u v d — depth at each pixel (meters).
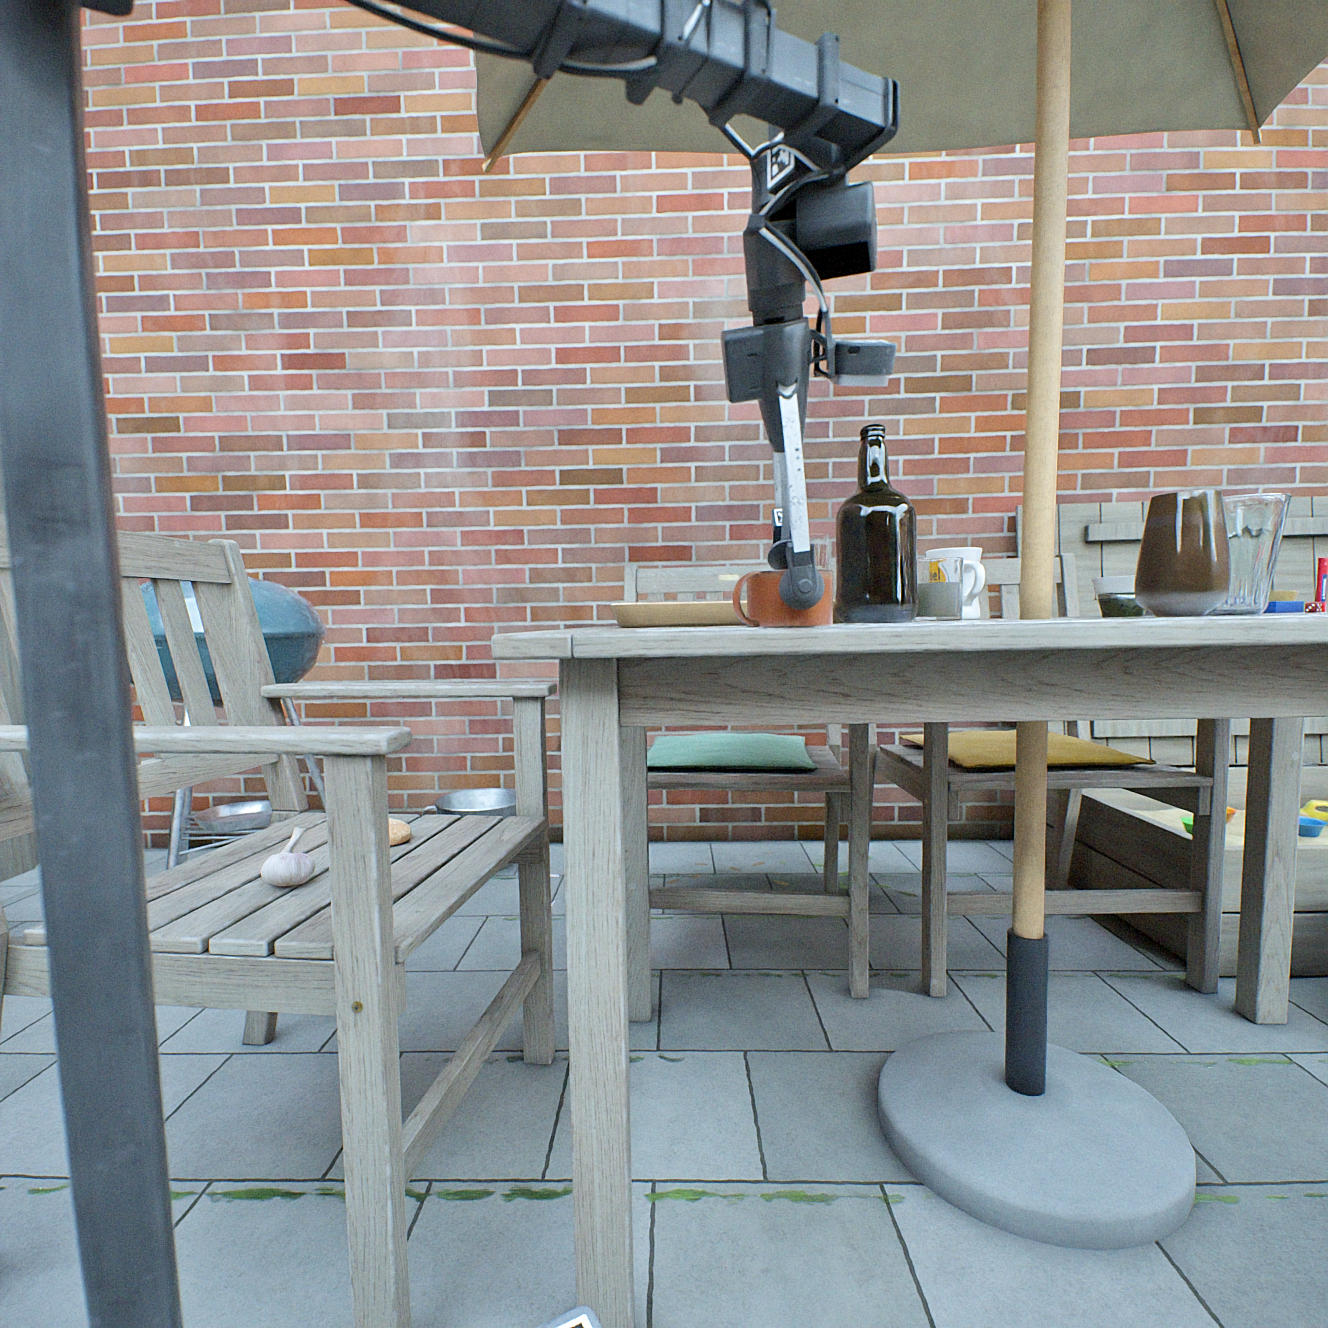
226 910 0.853
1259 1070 1.226
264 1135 1.116
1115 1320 0.796
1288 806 1.325
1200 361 2.329
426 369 2.403
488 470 2.425
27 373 0.338
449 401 2.409
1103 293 2.320
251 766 1.227
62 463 0.346
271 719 1.292
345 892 0.711
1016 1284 0.844
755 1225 0.933
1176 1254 0.877
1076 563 2.323
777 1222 0.937
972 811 2.474
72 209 0.342
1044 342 0.973
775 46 0.472
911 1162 1.014
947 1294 0.834
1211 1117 1.116
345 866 0.709
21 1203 0.987
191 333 2.417
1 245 0.331
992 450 2.370
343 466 2.439
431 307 2.386
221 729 0.738
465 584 2.460
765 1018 1.405
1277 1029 1.345
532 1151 1.068
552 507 2.429
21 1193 1.005
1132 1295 0.826
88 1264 0.372
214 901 0.882
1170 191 2.288
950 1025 1.374
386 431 2.424
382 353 2.403
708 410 2.386
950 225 2.316
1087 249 2.310
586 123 1.786
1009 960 1.061
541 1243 0.912
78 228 0.345
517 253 2.363
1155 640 0.626
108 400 2.444
